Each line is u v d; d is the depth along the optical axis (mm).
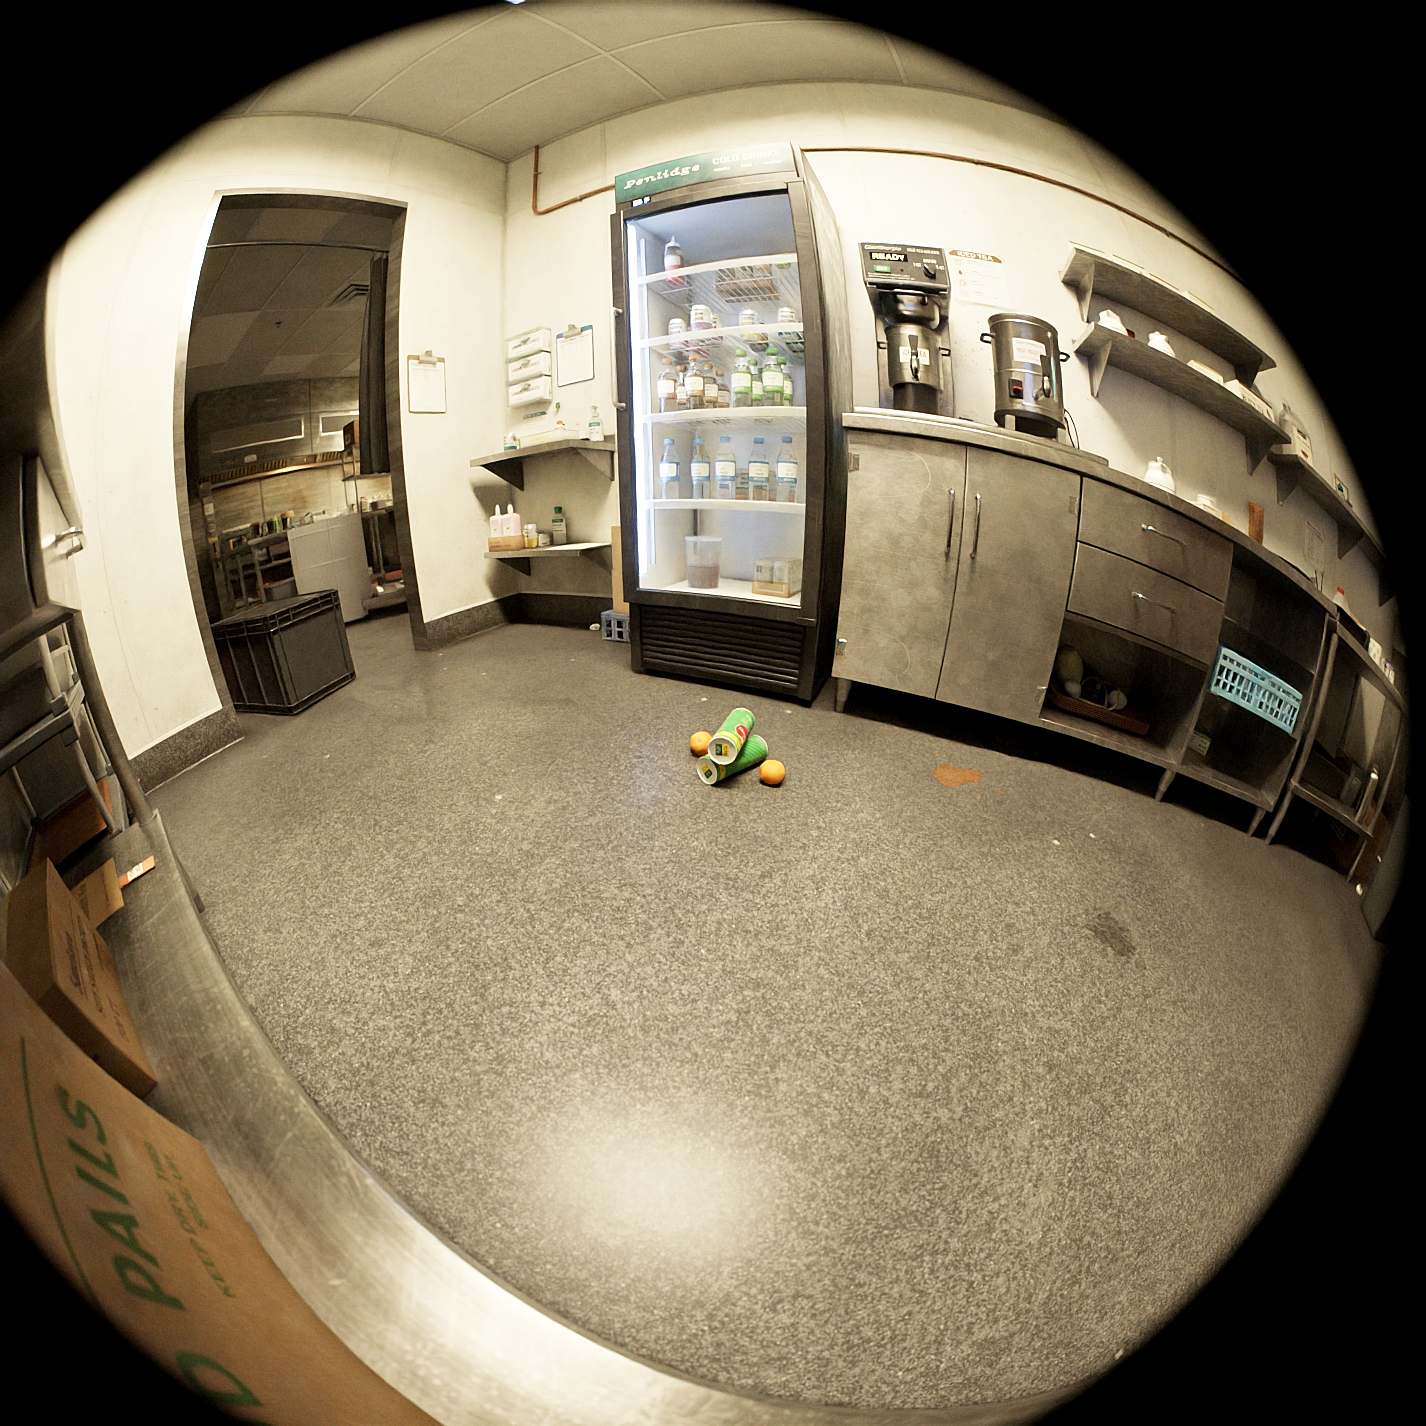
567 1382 102
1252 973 317
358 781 1164
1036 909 682
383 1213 200
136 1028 263
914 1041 522
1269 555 330
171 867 497
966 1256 235
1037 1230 219
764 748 1155
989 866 801
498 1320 142
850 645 1282
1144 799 918
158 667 1082
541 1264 305
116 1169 69
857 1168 384
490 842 947
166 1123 165
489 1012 609
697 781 1124
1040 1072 418
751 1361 186
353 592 2982
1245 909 455
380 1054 529
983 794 1018
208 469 3347
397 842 945
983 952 629
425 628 2131
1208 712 941
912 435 913
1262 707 526
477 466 1996
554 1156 429
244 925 702
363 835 964
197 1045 278
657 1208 372
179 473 905
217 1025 306
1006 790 1025
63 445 135
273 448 3980
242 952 645
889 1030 546
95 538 707
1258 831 641
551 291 1585
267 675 1547
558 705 1534
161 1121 160
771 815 999
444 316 1503
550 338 1741
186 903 441
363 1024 568
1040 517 819
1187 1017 356
